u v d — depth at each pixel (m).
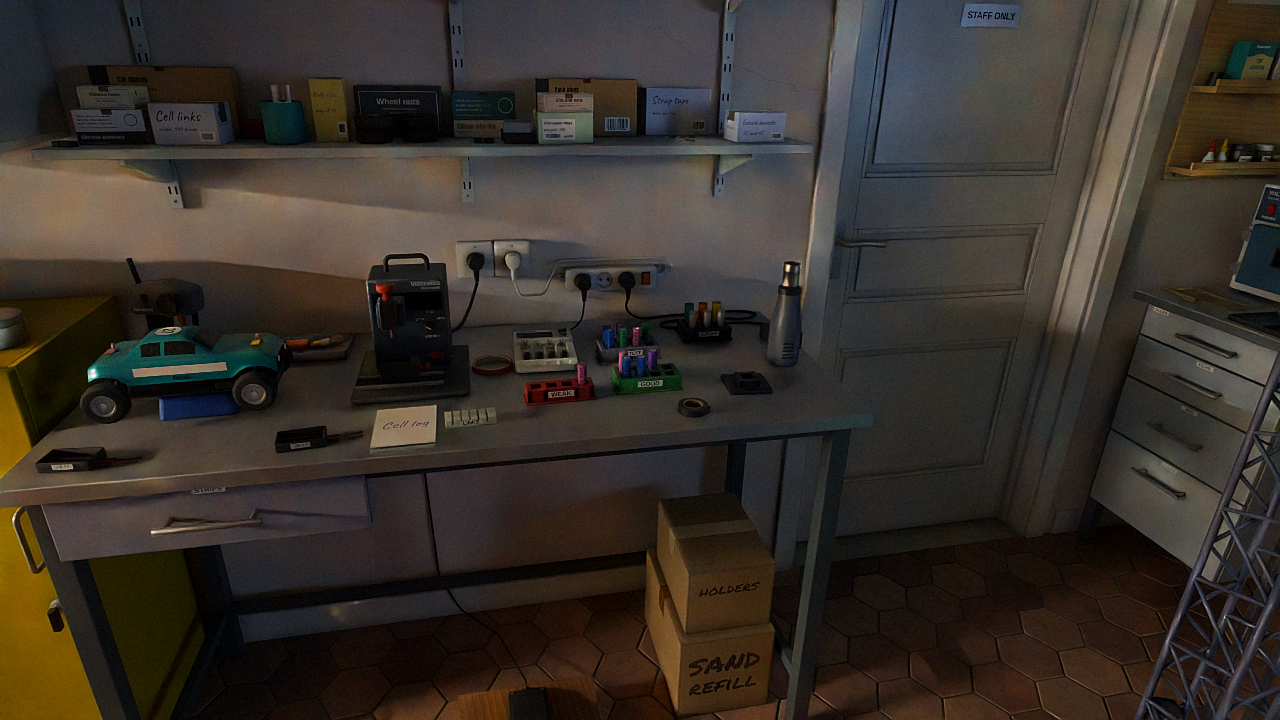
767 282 1.910
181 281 1.477
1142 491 2.209
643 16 1.595
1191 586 0.909
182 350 1.252
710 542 1.746
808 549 1.560
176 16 1.414
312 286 1.664
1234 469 0.846
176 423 1.288
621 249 1.789
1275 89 1.919
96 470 1.143
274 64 1.480
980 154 2.023
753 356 1.626
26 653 1.394
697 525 1.807
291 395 1.400
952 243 2.114
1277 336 1.805
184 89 1.399
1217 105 1.984
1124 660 1.981
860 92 1.874
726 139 1.596
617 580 2.169
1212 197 2.114
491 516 2.003
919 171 2.011
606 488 2.049
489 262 1.695
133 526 1.173
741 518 1.840
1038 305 2.257
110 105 1.300
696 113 1.646
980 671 1.935
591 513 2.071
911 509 2.473
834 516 1.498
